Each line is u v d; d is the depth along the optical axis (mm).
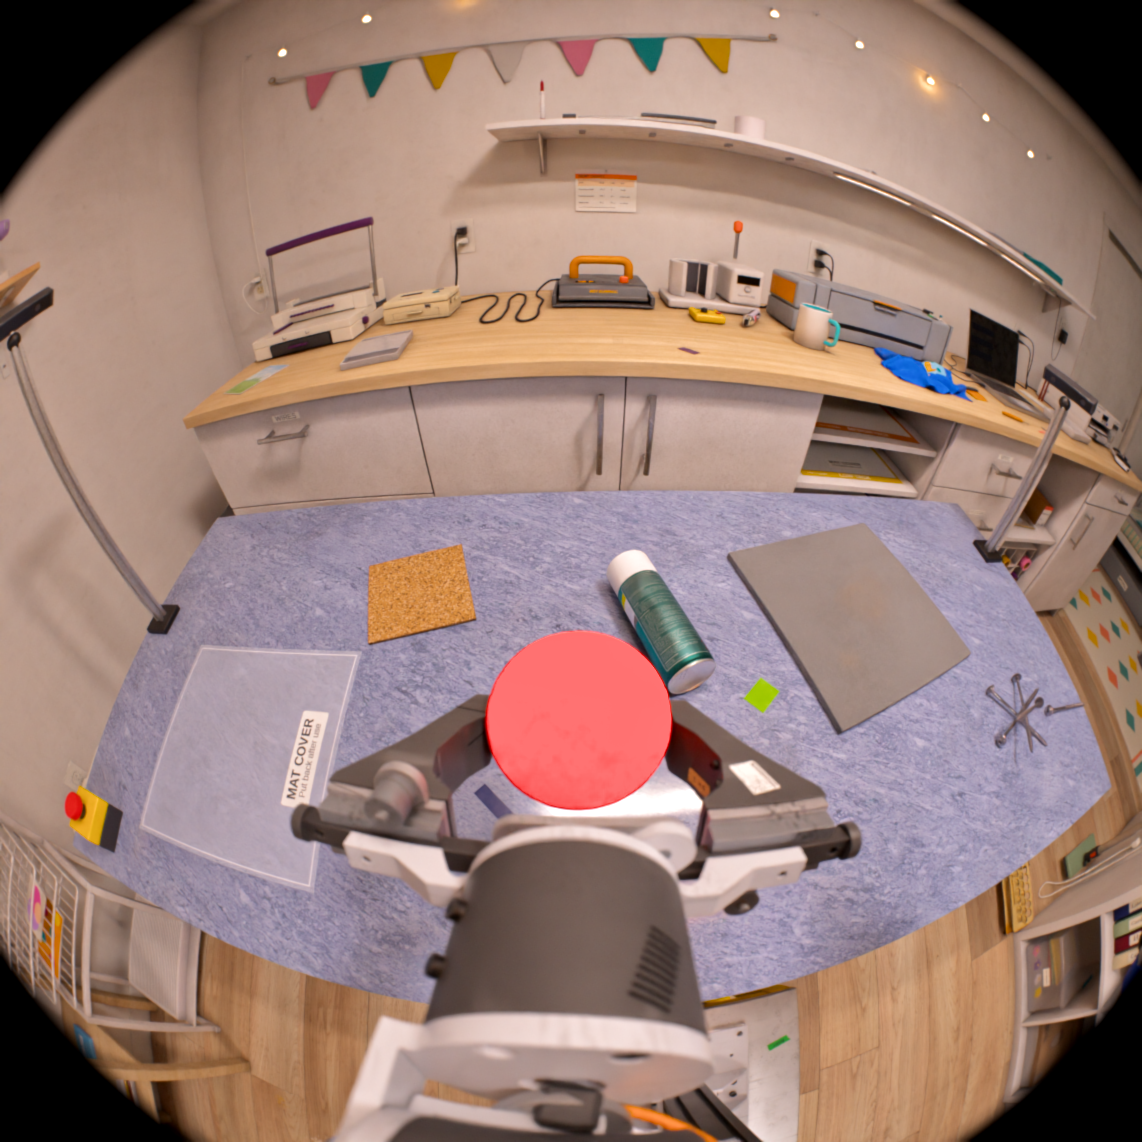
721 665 523
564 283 977
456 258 1025
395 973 277
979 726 422
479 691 503
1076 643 1233
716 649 540
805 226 985
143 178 446
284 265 1041
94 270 459
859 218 921
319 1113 332
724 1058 316
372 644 547
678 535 688
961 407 718
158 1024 259
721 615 577
